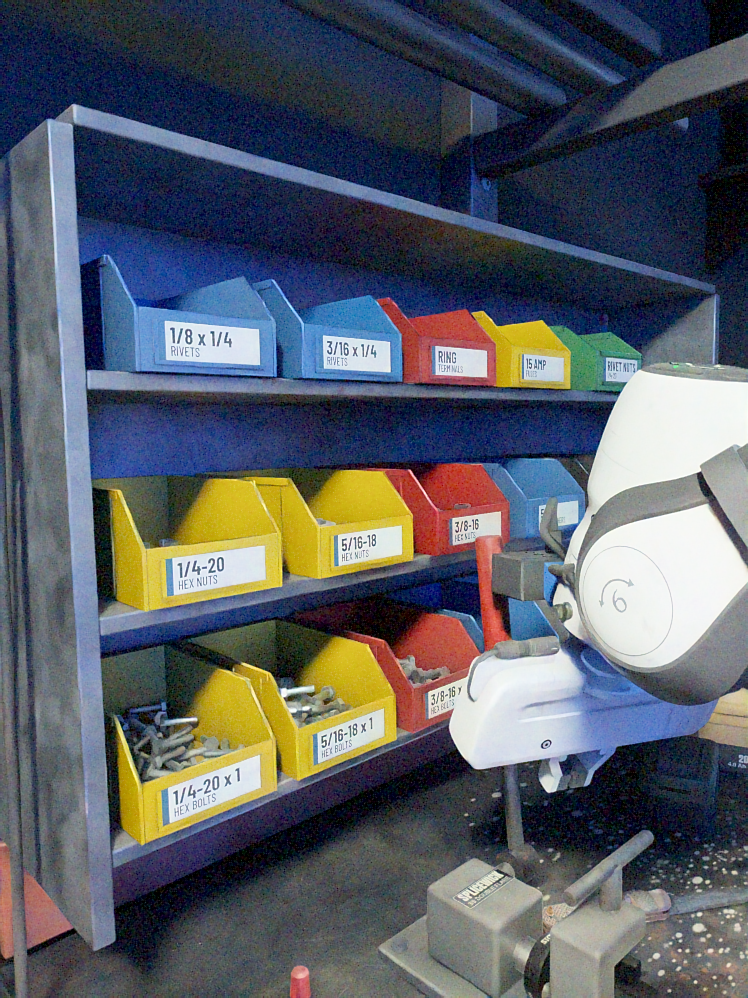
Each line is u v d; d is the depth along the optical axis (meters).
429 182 0.896
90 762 0.457
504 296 1.000
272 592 0.543
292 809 0.788
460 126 0.879
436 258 0.787
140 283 0.650
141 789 0.474
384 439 0.862
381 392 0.607
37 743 0.513
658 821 0.779
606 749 0.543
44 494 0.467
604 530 0.339
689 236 1.370
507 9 0.644
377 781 0.873
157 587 0.474
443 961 0.568
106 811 0.465
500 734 0.483
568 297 1.041
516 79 0.763
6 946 0.595
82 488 0.444
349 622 0.812
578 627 0.470
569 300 1.066
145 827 0.477
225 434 0.717
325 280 0.790
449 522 0.662
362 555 0.592
